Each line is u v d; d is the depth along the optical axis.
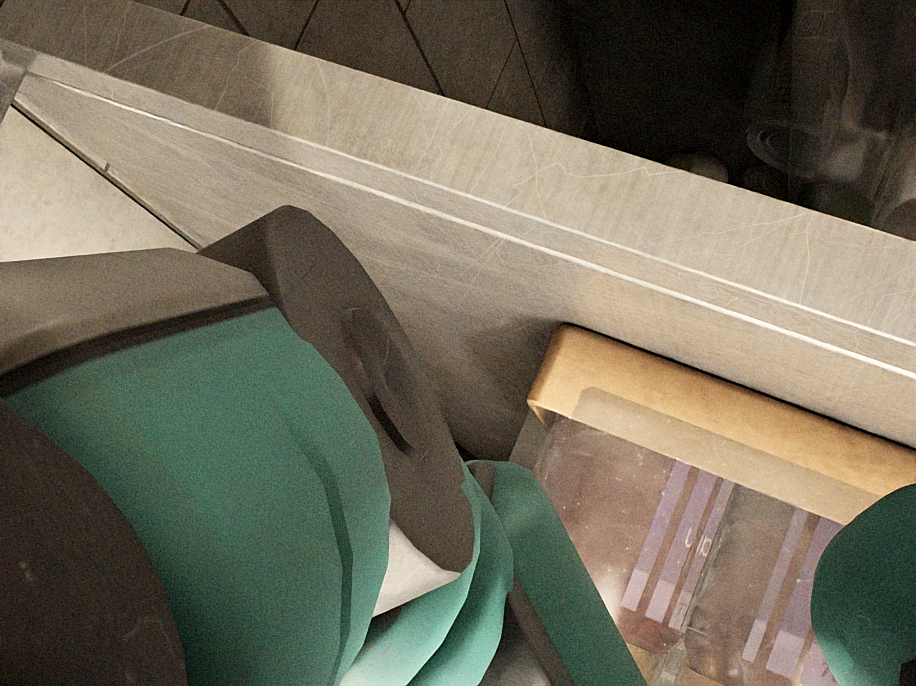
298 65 0.332
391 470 0.058
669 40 0.956
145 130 0.391
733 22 0.887
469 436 0.991
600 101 1.129
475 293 0.422
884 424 0.357
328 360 0.057
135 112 0.374
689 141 1.133
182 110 0.348
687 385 0.386
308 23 0.618
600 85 1.094
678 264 0.293
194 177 0.432
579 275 0.338
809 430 0.375
